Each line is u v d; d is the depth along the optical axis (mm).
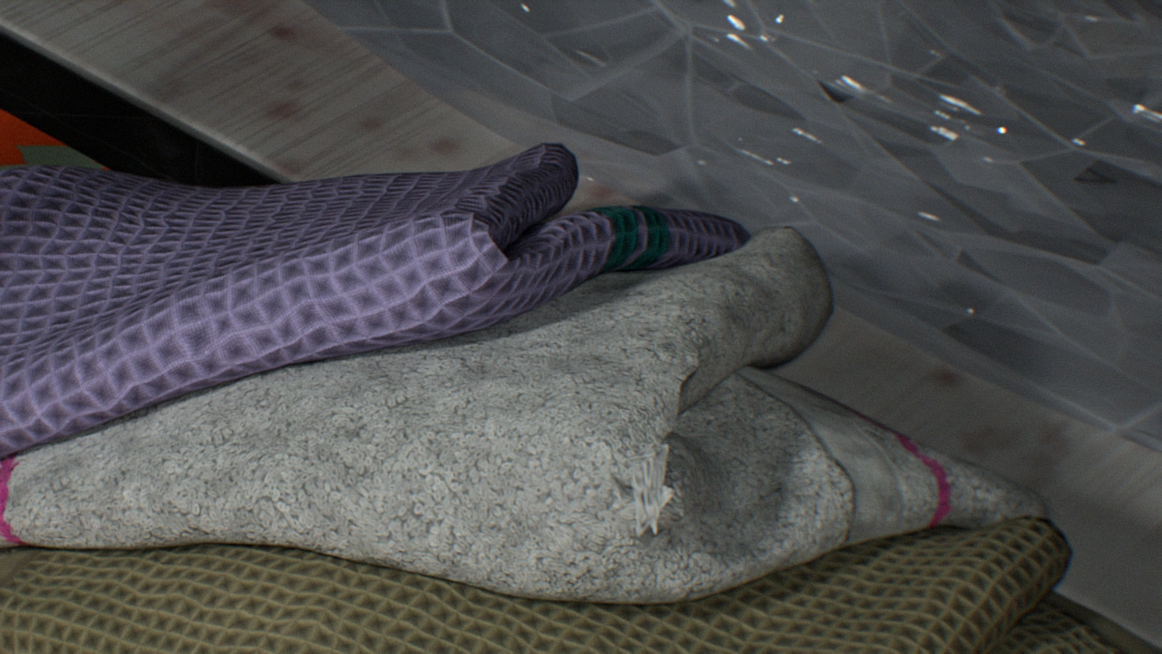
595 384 748
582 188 997
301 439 771
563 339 785
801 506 760
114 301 840
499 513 740
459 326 782
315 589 766
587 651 746
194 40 1065
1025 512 799
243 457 776
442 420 756
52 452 815
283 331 782
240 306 787
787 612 756
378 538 756
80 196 896
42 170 907
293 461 768
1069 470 887
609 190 996
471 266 768
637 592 740
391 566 761
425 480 750
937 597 748
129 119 1027
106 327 808
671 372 754
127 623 776
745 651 744
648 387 746
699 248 870
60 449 815
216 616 768
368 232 789
